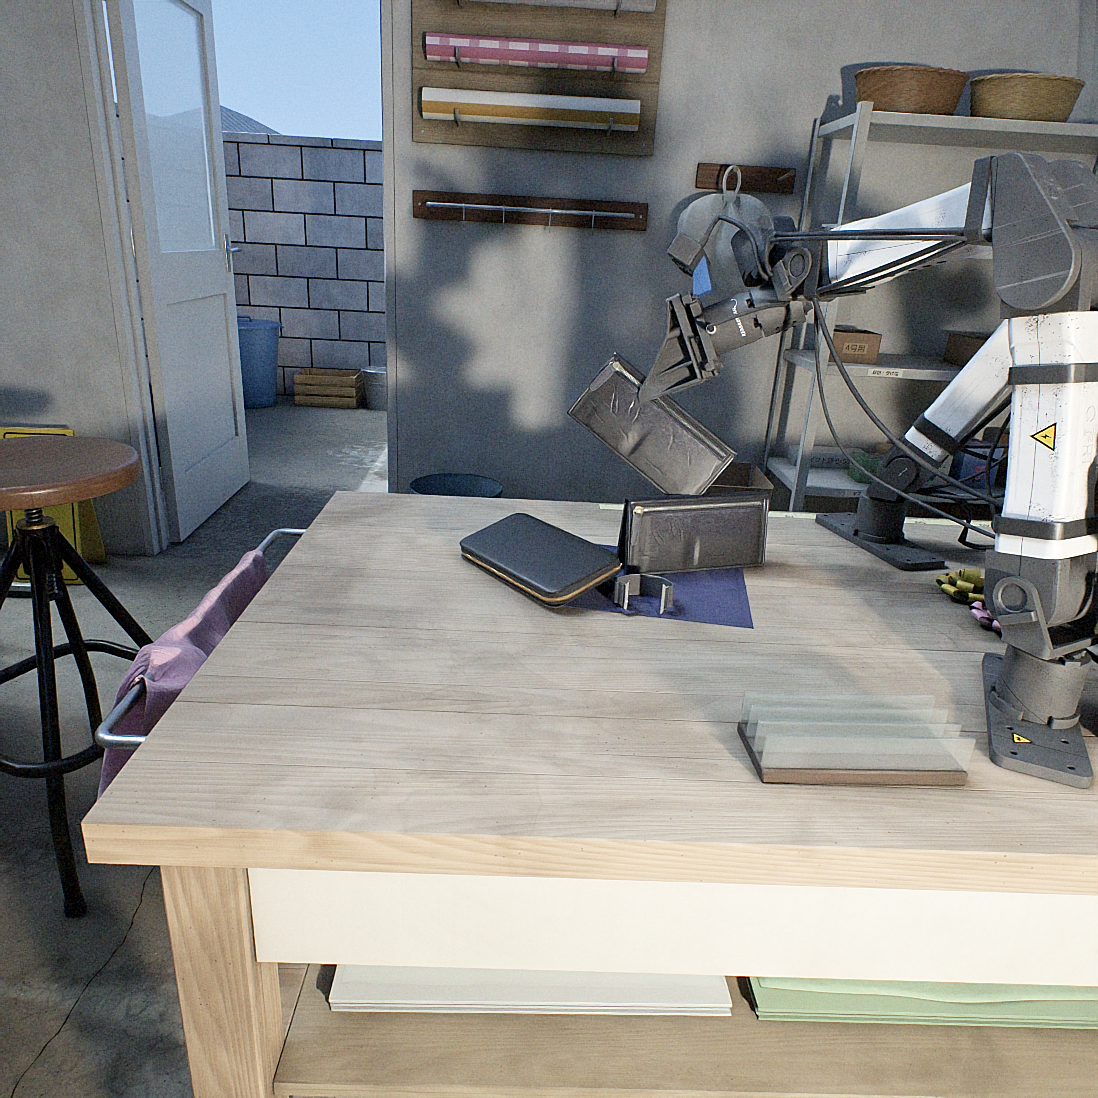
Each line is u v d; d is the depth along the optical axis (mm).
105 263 2549
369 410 5412
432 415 2734
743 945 634
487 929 625
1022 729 682
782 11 2327
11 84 2370
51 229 2512
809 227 2499
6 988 1266
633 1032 758
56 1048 1180
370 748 628
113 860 547
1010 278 643
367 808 563
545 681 736
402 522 1116
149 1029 1215
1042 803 607
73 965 1311
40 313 2601
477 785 592
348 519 1116
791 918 625
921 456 1045
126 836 540
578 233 2534
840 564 1053
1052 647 666
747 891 614
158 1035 1207
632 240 2543
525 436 2764
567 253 2555
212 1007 637
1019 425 673
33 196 2478
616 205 2491
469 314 2618
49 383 2681
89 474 1292
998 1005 789
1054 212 608
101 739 656
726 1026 769
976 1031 778
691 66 2373
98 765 1789
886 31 2347
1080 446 646
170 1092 1129
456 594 903
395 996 763
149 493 2843
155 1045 1192
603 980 792
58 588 1519
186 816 546
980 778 633
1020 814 594
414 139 2418
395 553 1008
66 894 1385
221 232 3312
